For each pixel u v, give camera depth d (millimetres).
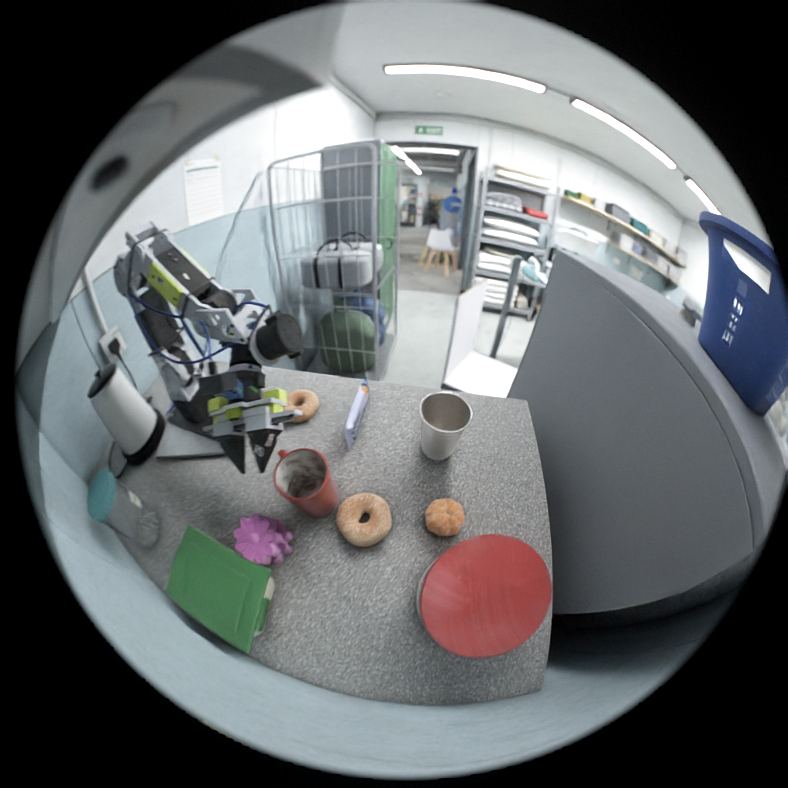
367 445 445
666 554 111
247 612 163
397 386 564
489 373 1705
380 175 1282
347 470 404
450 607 186
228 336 282
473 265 2544
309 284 1285
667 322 208
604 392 329
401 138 1883
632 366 260
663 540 127
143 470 317
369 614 232
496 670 153
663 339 192
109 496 138
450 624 170
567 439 432
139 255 160
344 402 521
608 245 2222
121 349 367
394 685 144
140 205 258
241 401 300
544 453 524
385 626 220
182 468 352
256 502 339
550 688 98
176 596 134
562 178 1831
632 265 2258
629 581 148
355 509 332
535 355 658
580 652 195
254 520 277
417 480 397
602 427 323
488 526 335
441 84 873
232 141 469
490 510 356
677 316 280
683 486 127
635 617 185
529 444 453
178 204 420
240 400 300
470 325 1587
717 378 116
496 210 2048
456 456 434
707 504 81
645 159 719
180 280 226
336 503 346
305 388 548
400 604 246
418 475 404
